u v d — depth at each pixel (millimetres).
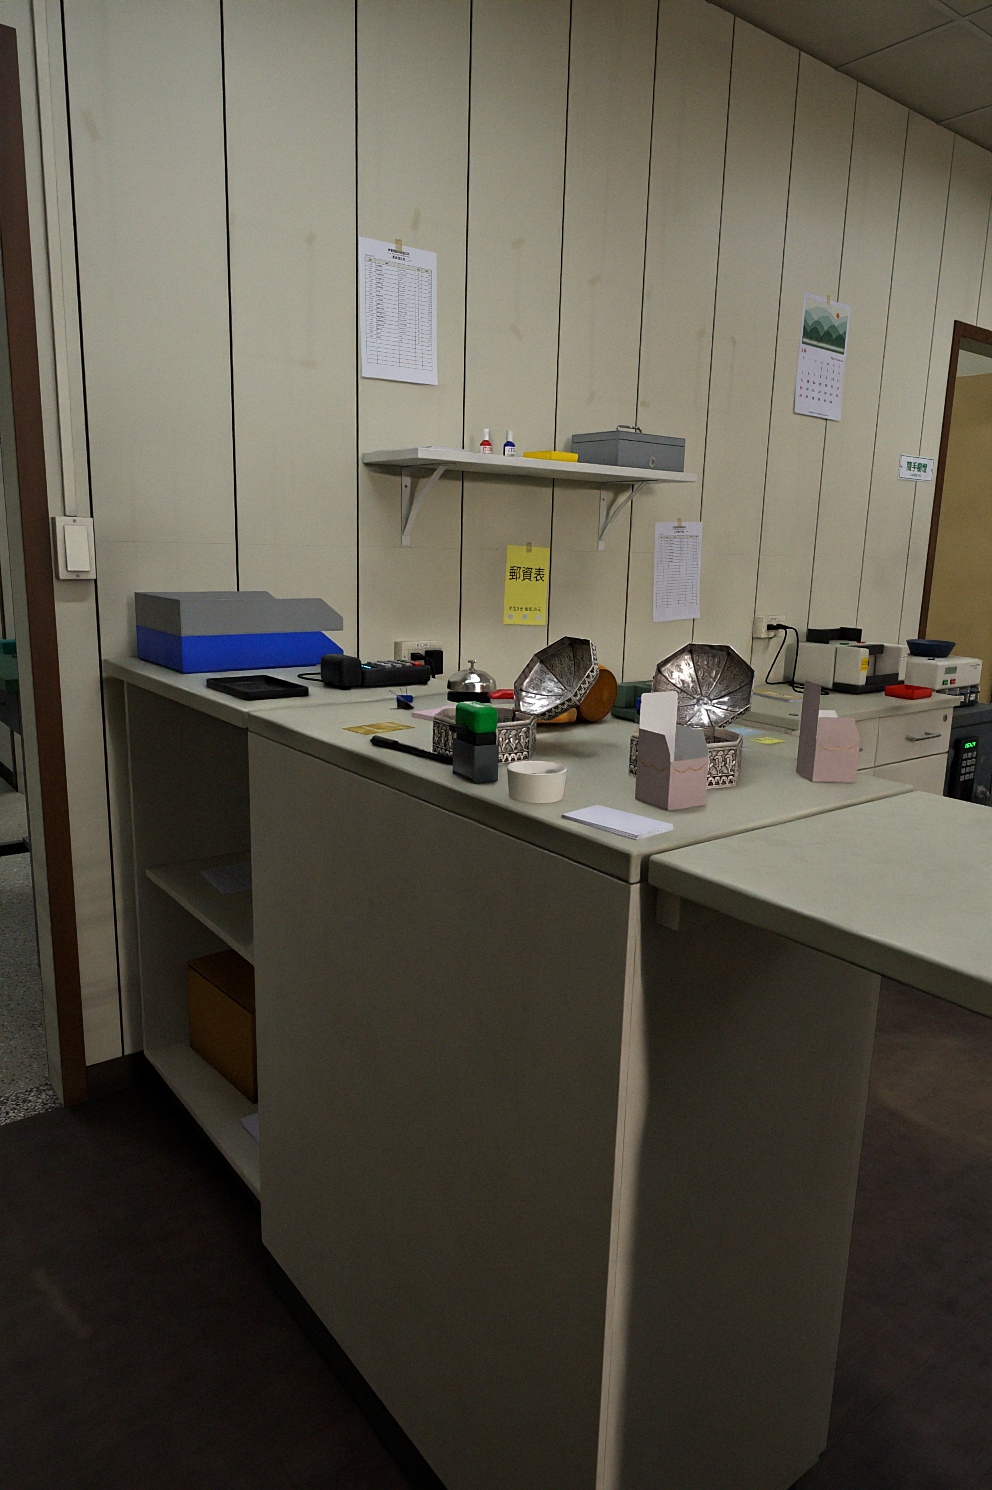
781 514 3288
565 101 2471
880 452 3568
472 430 2480
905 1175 1994
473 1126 1086
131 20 1850
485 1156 1073
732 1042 983
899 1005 2742
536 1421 1050
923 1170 2012
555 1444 1026
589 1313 956
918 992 2826
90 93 1830
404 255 2278
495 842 996
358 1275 1360
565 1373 998
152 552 2052
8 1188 1879
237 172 2017
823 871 809
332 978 1325
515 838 970
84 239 1868
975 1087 2331
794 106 2973
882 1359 1538
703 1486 1107
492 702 1495
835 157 3128
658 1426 1028
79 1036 2137
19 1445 1353
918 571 3869
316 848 1321
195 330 2023
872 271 3349
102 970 2149
